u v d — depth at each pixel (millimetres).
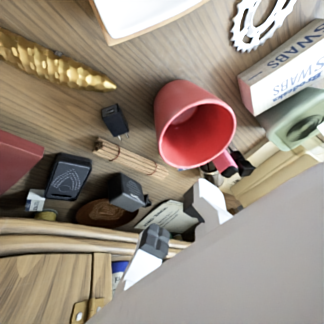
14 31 215
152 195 485
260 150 433
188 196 104
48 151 317
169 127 321
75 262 184
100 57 238
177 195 515
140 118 312
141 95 284
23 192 370
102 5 173
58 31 217
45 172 347
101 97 273
